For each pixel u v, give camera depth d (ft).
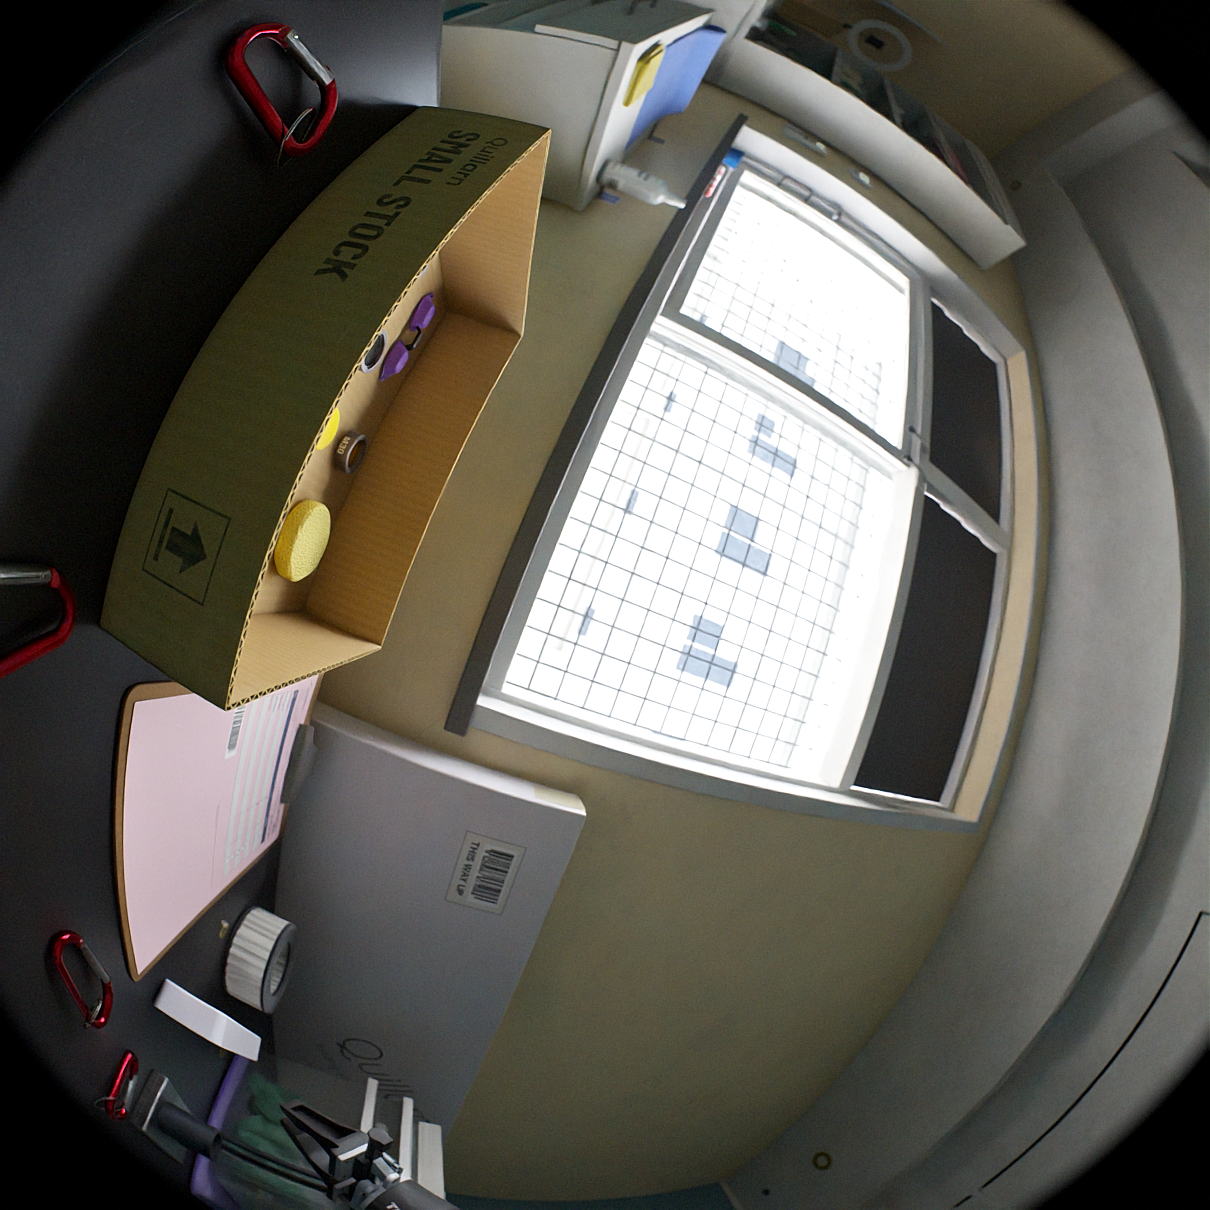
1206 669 1.526
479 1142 1.713
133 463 0.358
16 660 0.177
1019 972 1.836
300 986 1.385
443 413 1.209
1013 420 3.743
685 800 2.253
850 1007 2.567
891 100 2.510
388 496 1.174
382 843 1.594
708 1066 2.226
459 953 1.631
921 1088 1.734
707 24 1.306
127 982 0.278
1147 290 1.973
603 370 2.143
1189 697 1.661
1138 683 2.017
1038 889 2.172
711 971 2.255
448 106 1.420
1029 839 2.524
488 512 2.078
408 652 1.961
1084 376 2.956
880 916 2.617
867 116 2.385
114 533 0.358
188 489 0.400
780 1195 1.539
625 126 1.739
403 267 0.464
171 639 0.393
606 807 2.150
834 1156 1.680
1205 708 1.441
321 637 0.948
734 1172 2.258
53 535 0.240
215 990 0.668
